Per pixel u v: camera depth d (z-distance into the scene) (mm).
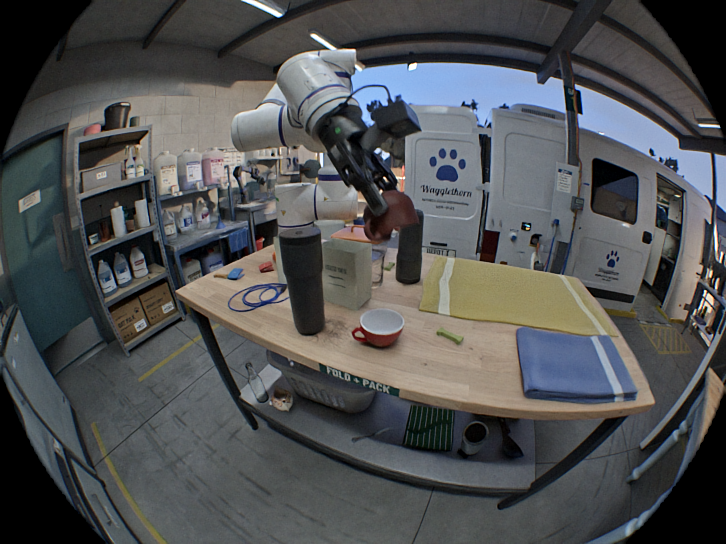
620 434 553
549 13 714
